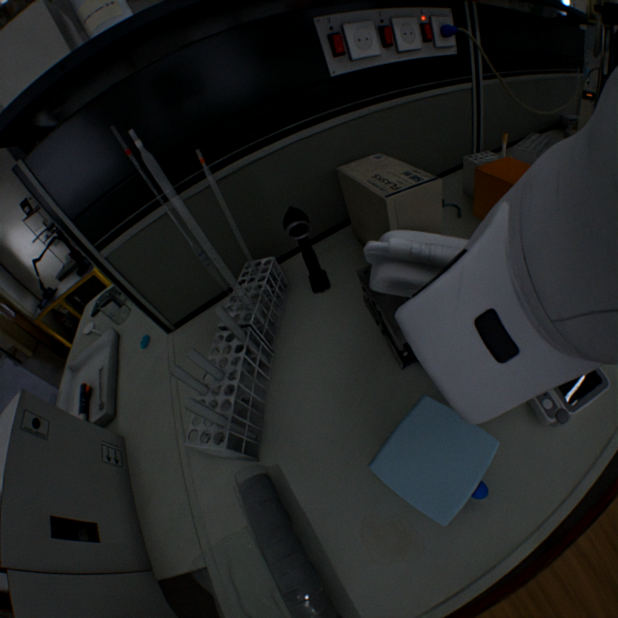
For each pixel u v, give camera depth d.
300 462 0.349
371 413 0.366
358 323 0.479
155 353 0.614
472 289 0.086
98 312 0.927
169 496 0.358
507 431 0.281
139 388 0.551
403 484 0.254
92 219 0.395
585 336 0.054
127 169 0.379
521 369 0.080
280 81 0.400
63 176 0.319
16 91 0.181
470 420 0.093
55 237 1.915
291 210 0.440
